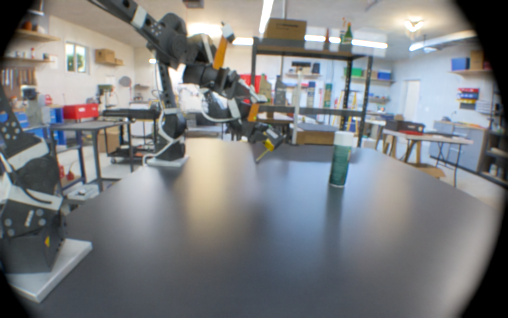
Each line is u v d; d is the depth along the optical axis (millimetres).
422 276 369
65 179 2353
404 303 315
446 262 401
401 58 6840
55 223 363
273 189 754
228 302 321
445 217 588
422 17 3455
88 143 5077
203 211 586
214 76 561
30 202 297
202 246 447
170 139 933
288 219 566
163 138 954
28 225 299
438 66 5330
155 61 893
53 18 3927
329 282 364
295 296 336
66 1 3321
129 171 3300
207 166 976
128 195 656
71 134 4924
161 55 495
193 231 496
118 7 375
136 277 354
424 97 5924
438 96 5388
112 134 4294
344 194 738
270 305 319
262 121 2191
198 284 351
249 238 481
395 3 3155
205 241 463
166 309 301
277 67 7597
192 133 7092
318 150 1413
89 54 5284
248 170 946
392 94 7481
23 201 289
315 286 356
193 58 525
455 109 4831
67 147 2315
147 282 346
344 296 335
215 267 391
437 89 5414
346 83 2022
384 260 418
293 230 518
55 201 325
